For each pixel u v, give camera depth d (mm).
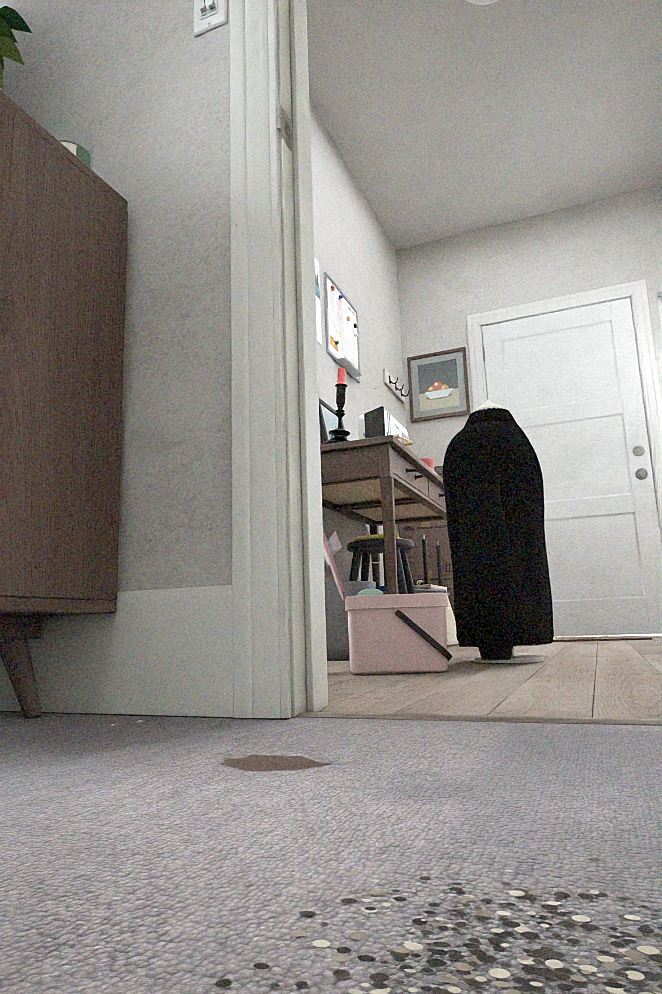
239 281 1012
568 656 2050
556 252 4194
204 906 288
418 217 4271
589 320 4046
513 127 3510
